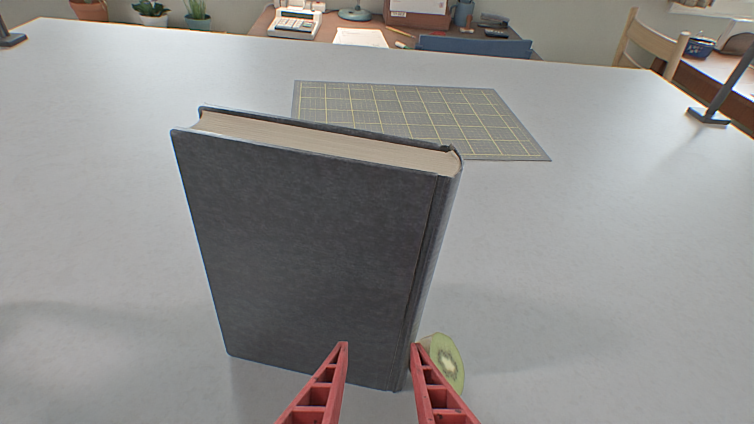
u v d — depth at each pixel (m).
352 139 0.236
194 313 0.402
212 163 0.231
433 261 0.252
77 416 0.321
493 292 0.457
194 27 1.752
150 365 0.358
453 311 0.432
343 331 0.311
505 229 0.544
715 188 0.672
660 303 0.466
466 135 0.735
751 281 0.508
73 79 0.775
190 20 1.729
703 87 1.691
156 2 1.851
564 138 0.765
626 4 1.897
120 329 0.382
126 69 0.832
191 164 0.235
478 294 0.453
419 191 0.216
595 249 0.528
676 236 0.564
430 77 0.946
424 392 0.130
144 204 0.519
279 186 0.232
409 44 1.567
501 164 0.672
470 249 0.508
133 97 0.741
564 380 0.381
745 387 0.393
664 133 0.820
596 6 1.900
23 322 0.379
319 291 0.285
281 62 0.936
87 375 0.346
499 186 0.622
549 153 0.715
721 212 0.620
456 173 0.214
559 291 0.467
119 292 0.413
